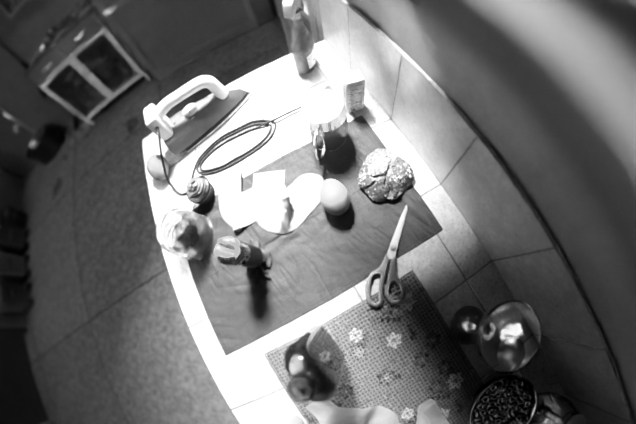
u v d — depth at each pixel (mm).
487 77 279
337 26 548
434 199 526
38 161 1370
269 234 501
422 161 553
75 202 1357
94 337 1056
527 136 271
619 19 55
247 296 463
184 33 1487
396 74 452
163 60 1558
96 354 1020
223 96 543
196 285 465
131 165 1447
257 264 450
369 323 450
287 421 353
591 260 249
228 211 500
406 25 353
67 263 1201
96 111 1498
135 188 1390
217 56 1752
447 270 482
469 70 299
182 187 534
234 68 1693
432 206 522
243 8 1604
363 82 506
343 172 543
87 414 845
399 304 460
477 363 423
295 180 535
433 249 495
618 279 212
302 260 487
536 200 308
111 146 1507
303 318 453
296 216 510
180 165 553
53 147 1447
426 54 357
